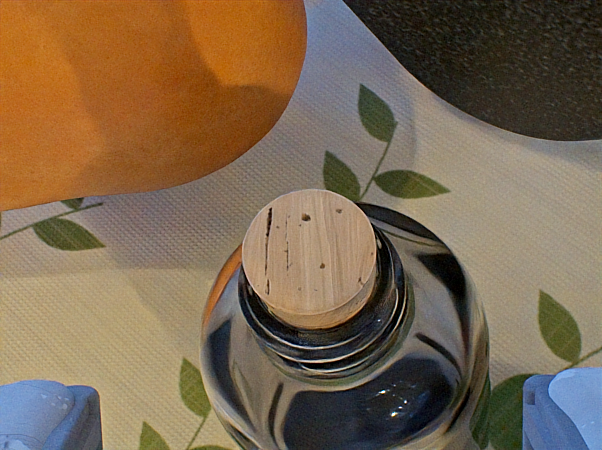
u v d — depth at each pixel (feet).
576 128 0.830
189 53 0.737
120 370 0.873
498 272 0.862
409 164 0.893
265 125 0.811
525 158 0.885
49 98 0.746
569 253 0.861
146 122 0.752
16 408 0.385
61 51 0.730
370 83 0.916
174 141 0.767
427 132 0.899
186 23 0.732
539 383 0.406
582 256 0.859
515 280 0.859
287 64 0.794
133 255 0.897
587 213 0.868
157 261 0.894
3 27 0.736
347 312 0.537
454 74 0.845
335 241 0.530
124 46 0.727
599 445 0.356
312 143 0.907
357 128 0.906
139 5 0.723
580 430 0.370
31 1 0.726
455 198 0.882
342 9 0.936
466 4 0.779
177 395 0.863
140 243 0.899
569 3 0.735
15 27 0.733
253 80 0.769
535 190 0.877
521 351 0.844
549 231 0.867
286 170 0.903
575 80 0.790
